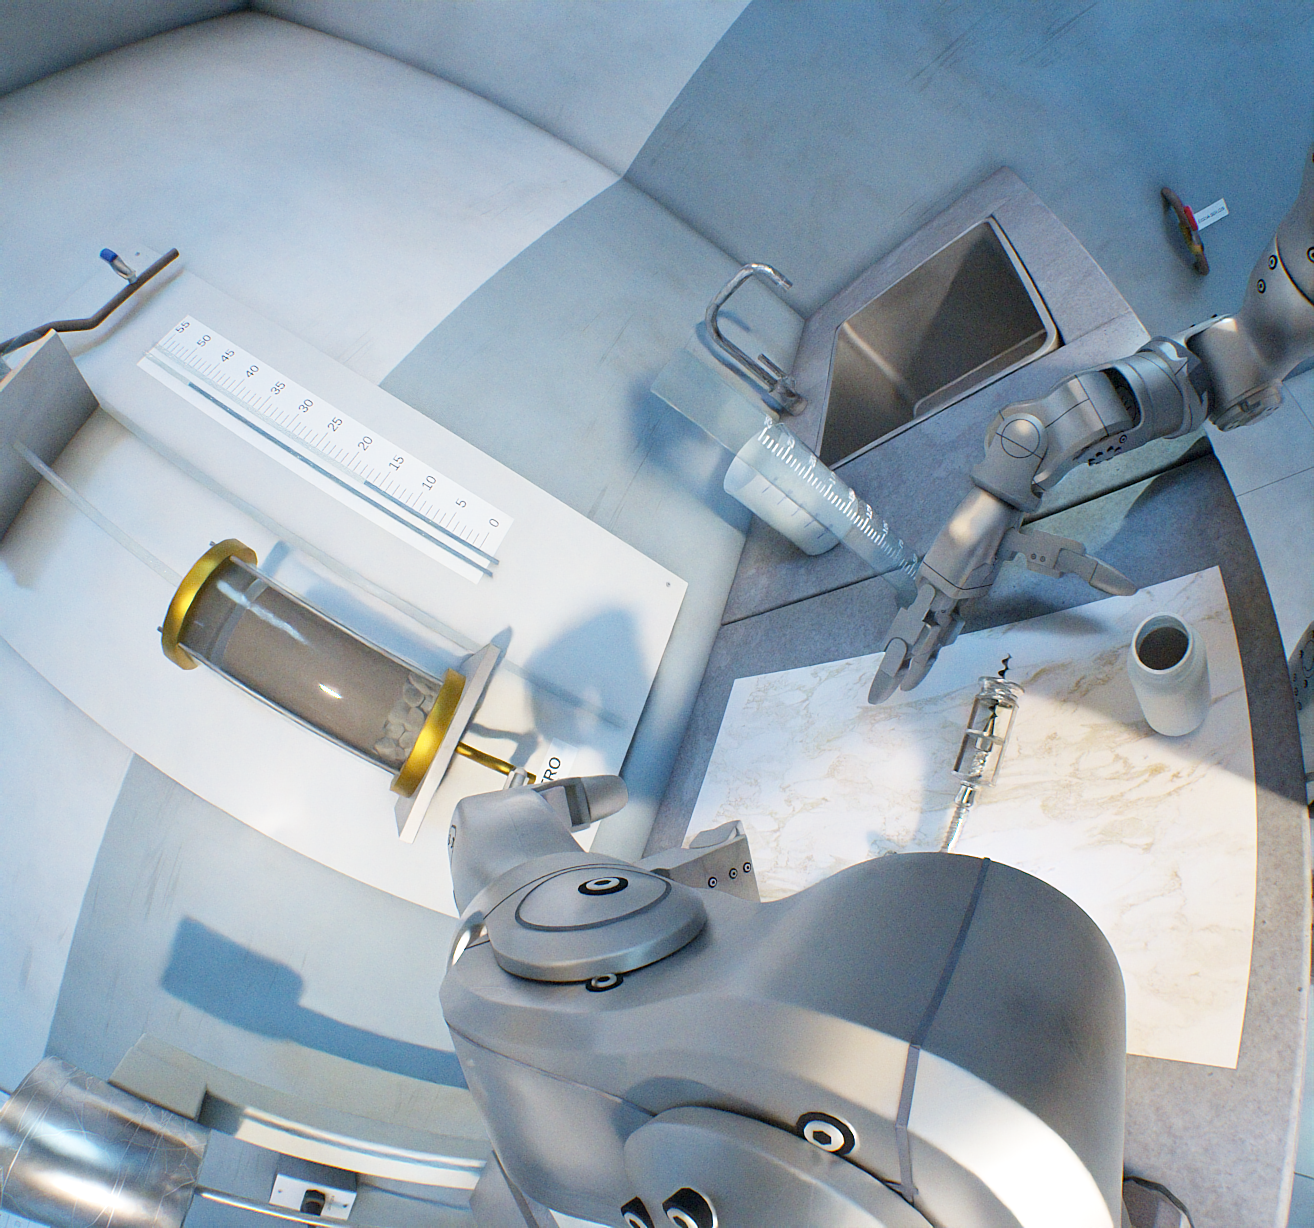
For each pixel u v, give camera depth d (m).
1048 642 0.300
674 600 0.704
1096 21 0.293
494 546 0.590
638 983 0.051
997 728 0.306
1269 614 0.152
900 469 0.560
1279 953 0.074
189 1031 0.258
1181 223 0.477
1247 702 0.150
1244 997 0.077
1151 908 0.149
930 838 0.305
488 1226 0.186
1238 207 0.379
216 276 0.471
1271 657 0.143
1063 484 0.342
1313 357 0.452
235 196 0.496
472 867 0.113
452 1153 0.244
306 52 0.607
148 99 0.390
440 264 0.668
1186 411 0.187
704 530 0.791
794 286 1.104
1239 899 0.107
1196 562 0.211
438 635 0.530
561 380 0.727
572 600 0.625
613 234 0.894
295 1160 0.240
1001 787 0.279
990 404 0.465
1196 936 0.117
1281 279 0.092
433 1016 0.410
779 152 0.821
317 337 0.543
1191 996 0.100
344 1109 0.309
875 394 0.935
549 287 0.767
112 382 0.365
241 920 0.344
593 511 0.696
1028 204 0.526
